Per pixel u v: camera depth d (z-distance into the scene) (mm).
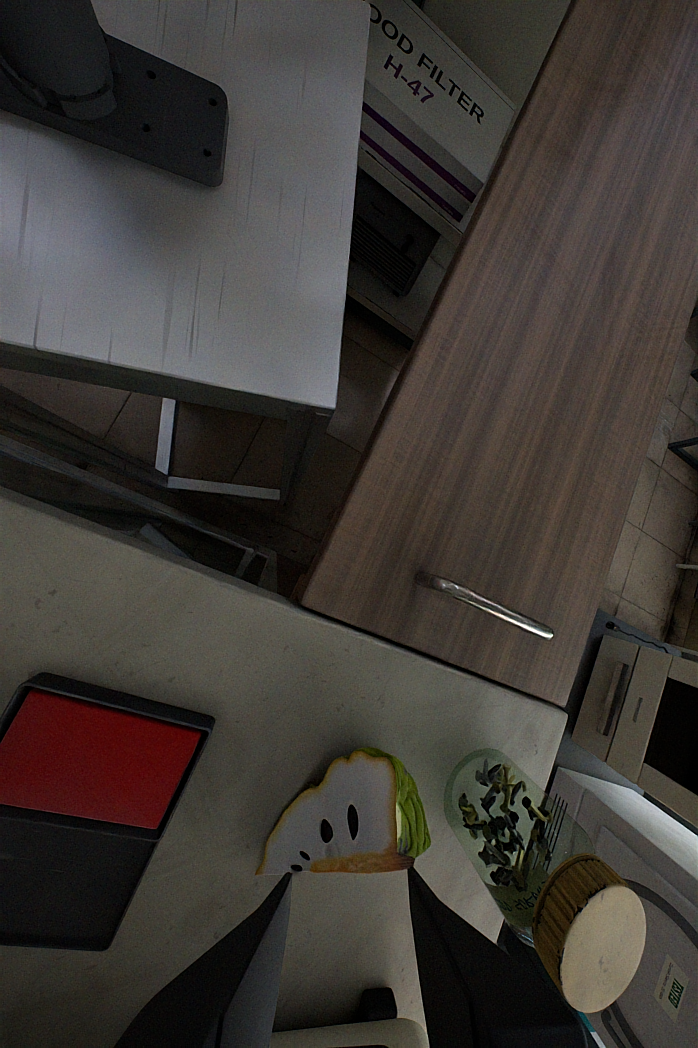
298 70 255
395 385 281
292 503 1156
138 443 1015
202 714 208
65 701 178
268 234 247
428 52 653
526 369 299
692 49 379
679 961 856
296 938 227
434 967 90
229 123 239
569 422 314
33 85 189
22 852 180
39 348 204
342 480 1213
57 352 207
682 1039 802
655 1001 862
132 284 219
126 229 219
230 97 240
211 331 234
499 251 292
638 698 1184
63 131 208
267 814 222
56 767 176
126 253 218
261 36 247
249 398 253
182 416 1053
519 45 671
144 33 223
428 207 755
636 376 343
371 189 844
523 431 297
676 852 1027
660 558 1738
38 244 204
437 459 270
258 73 246
